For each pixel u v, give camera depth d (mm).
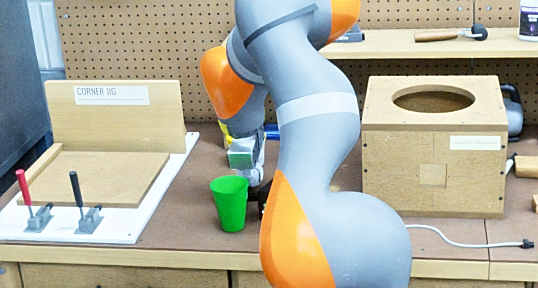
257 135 1893
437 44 2091
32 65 2441
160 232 1869
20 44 2367
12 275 1951
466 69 2248
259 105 1825
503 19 2178
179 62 2385
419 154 1796
